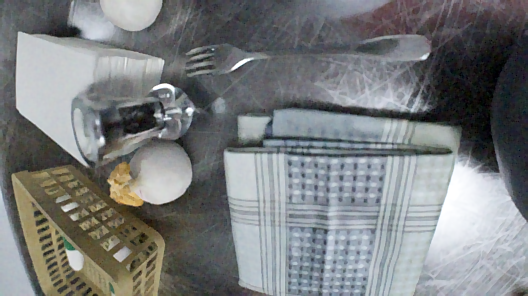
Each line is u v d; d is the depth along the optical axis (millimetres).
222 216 232
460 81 137
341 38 160
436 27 134
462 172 149
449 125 145
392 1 141
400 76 152
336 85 170
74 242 198
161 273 295
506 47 118
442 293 172
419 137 144
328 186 168
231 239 235
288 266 193
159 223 268
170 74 215
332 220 176
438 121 149
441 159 135
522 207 85
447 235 162
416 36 128
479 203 147
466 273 160
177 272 281
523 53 76
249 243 196
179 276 282
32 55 174
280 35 175
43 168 299
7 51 193
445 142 137
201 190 233
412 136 145
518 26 110
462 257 160
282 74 181
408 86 152
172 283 292
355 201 168
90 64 144
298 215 182
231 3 181
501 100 95
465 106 139
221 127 209
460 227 156
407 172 146
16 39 197
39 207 215
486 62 126
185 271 275
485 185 143
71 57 150
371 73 159
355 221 171
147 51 219
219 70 185
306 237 186
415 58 132
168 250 275
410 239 155
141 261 231
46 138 289
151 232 268
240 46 187
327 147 166
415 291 181
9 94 214
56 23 236
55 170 286
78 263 353
